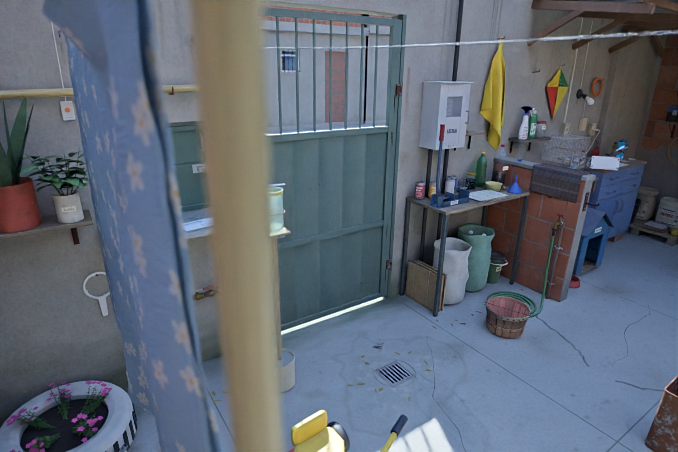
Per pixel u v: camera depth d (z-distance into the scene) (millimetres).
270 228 200
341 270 2953
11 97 1630
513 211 3459
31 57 1668
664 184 4814
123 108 393
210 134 173
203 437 480
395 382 2406
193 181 2231
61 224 1757
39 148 1779
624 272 3755
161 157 374
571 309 3158
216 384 2370
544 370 2504
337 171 2692
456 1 2795
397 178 2980
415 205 3162
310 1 2247
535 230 3315
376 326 2934
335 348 2696
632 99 4583
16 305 1903
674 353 2648
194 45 165
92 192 1308
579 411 2192
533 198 3278
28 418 1849
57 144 1811
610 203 4021
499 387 2367
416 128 2938
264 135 183
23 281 1891
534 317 3052
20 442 1805
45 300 1967
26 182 1663
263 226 193
